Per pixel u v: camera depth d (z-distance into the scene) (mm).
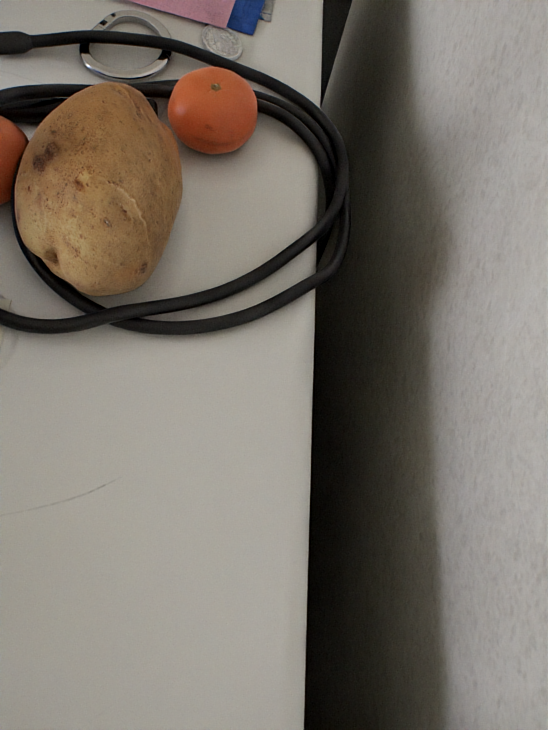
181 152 403
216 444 330
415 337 427
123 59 426
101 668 281
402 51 537
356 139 677
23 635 282
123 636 288
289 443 336
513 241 306
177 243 375
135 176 307
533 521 262
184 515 313
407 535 401
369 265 566
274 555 312
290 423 341
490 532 297
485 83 359
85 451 318
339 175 414
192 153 404
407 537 401
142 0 446
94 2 443
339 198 406
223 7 455
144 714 277
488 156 345
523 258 295
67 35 411
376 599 447
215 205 390
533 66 306
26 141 355
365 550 485
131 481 316
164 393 337
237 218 389
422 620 363
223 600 300
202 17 448
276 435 337
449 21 430
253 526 316
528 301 286
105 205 298
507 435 291
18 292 347
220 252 377
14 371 329
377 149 584
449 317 373
